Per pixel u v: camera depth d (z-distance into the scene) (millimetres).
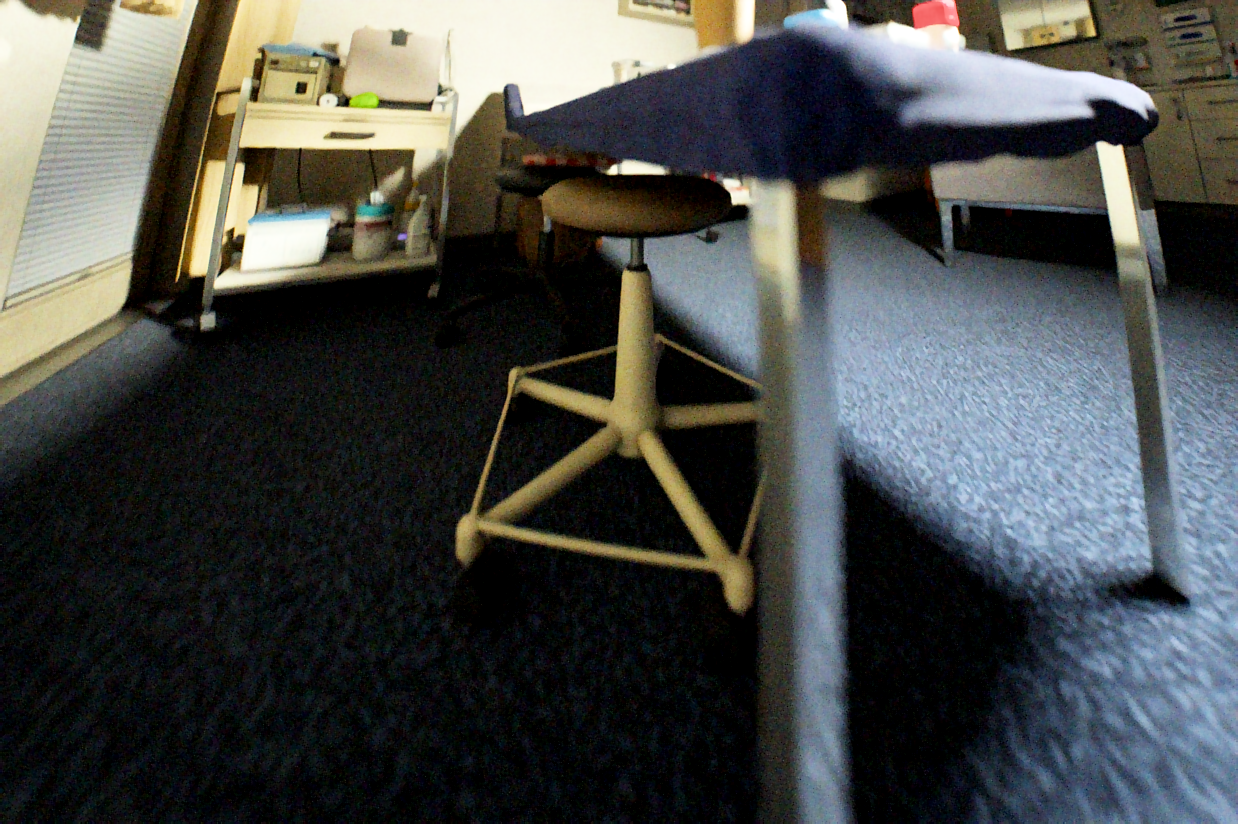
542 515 507
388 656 326
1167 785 250
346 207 1636
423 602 381
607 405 616
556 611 382
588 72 2363
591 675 324
